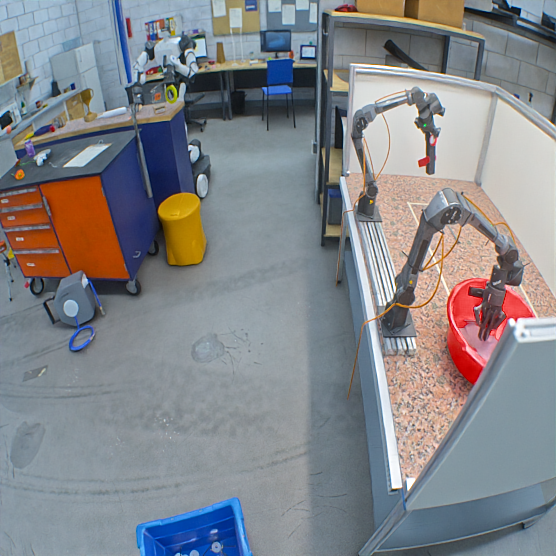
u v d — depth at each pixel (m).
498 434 0.486
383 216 1.613
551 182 1.153
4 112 3.121
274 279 2.464
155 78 4.761
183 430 1.672
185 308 2.298
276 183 3.512
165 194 2.816
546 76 2.158
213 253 2.717
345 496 1.402
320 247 2.706
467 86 1.569
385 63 2.236
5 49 2.961
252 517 1.362
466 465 0.557
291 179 3.564
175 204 2.492
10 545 1.132
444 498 0.669
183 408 1.764
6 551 1.103
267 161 3.923
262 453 1.578
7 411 1.686
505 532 1.137
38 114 3.567
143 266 2.648
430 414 0.885
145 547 1.025
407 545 1.034
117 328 2.186
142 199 2.342
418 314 1.157
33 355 2.015
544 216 1.225
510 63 2.197
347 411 1.711
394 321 1.040
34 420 1.665
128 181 2.110
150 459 1.555
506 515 1.020
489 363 0.418
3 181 1.921
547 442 0.522
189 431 1.668
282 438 1.629
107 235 2.020
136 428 1.674
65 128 2.590
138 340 2.109
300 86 5.331
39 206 1.891
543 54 2.056
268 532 1.312
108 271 2.198
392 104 1.244
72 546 1.205
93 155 1.944
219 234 2.901
